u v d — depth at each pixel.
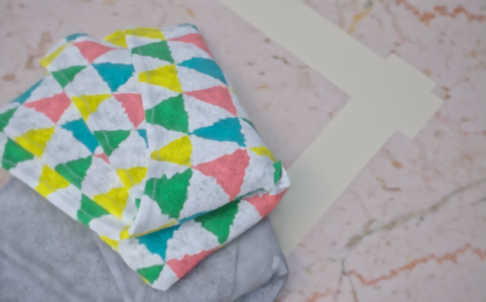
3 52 0.681
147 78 0.618
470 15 0.695
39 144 0.595
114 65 0.634
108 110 0.609
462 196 0.639
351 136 0.656
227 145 0.585
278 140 0.654
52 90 0.630
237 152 0.582
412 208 0.635
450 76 0.675
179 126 0.596
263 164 0.584
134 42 0.656
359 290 0.612
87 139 0.600
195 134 0.592
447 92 0.670
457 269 0.618
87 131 0.603
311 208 0.634
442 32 0.690
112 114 0.607
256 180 0.580
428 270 0.618
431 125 0.660
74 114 0.612
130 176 0.579
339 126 0.659
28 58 0.679
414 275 0.616
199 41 0.664
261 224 0.603
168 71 0.628
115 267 0.587
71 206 0.576
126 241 0.571
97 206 0.575
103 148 0.592
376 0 0.700
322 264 0.619
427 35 0.688
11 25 0.690
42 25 0.690
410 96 0.668
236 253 0.582
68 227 0.598
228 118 0.604
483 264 0.620
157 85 0.615
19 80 0.672
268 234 0.601
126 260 0.573
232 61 0.679
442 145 0.654
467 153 0.651
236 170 0.575
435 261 0.620
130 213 0.568
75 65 0.637
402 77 0.674
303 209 0.634
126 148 0.592
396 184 0.642
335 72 0.676
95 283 0.587
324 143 0.653
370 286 0.613
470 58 0.681
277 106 0.665
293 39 0.686
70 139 0.599
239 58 0.680
